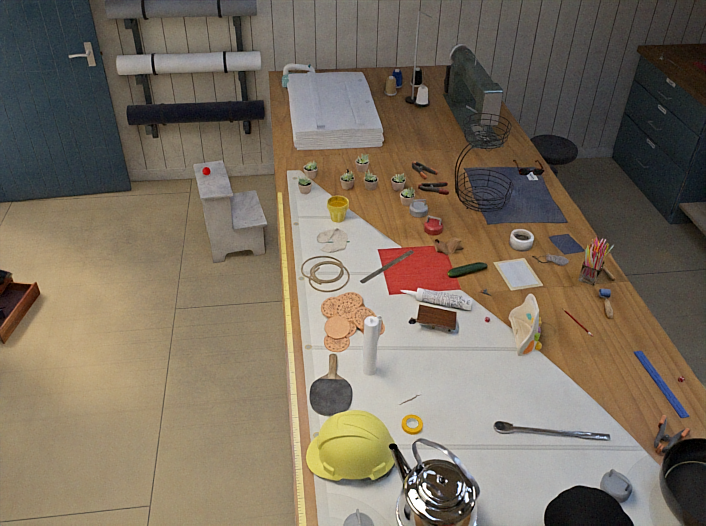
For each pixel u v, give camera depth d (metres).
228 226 3.973
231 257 4.155
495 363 2.395
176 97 4.495
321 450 1.994
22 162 4.431
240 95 4.548
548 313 2.612
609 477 1.985
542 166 3.454
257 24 4.266
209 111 4.405
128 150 4.688
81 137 4.409
